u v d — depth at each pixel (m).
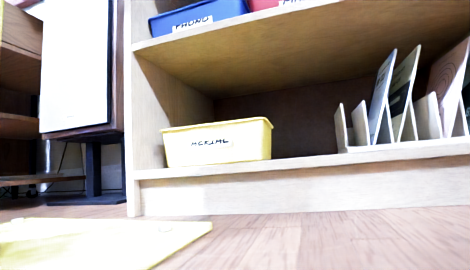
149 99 0.584
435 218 0.304
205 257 0.246
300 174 0.427
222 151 0.526
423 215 0.324
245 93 0.948
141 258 0.222
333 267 0.198
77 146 1.225
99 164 0.919
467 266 0.175
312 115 0.890
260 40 0.540
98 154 0.920
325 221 0.346
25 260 0.233
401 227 0.283
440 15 0.482
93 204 0.730
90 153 0.897
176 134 0.552
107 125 0.729
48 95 0.790
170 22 0.580
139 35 0.569
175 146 0.552
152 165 0.568
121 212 0.564
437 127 0.455
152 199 0.504
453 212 0.322
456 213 0.315
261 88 0.900
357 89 0.855
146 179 0.513
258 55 0.617
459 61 0.453
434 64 0.566
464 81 0.494
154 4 0.645
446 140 0.424
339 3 0.424
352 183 0.402
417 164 0.378
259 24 0.475
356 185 0.400
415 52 0.470
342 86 0.870
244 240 0.292
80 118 0.738
